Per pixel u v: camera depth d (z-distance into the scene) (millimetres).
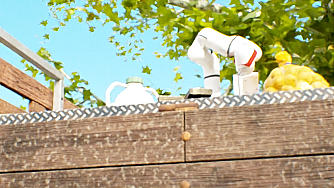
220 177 1217
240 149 1229
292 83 2146
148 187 1251
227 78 6011
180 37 4984
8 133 1397
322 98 1300
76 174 1308
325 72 5646
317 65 5839
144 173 1266
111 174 1285
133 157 1287
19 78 2403
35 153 1357
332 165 1165
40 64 2529
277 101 1325
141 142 1295
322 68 5721
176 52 12306
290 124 1220
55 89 2736
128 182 1268
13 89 2354
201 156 1246
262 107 1251
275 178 1186
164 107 1340
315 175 1166
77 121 1359
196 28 4820
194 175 1234
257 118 1244
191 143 1263
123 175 1277
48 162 1339
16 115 1498
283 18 4223
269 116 1239
